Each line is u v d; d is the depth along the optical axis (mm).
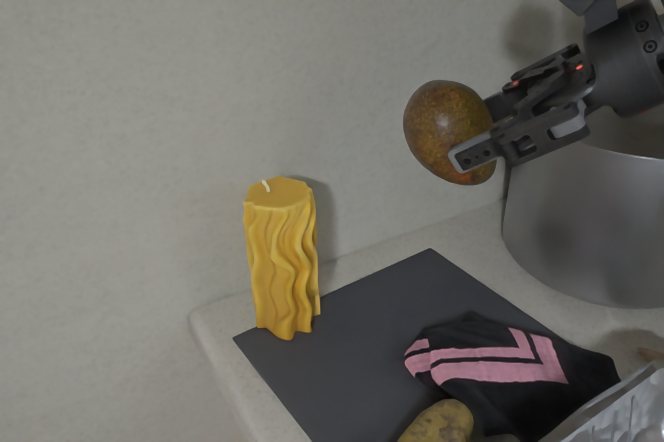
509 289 660
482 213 793
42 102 474
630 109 421
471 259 708
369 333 599
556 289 641
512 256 688
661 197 541
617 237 574
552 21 715
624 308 627
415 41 628
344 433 499
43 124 482
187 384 692
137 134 525
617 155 532
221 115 557
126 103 508
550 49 735
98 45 475
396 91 646
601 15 411
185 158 559
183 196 576
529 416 507
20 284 535
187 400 704
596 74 412
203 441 750
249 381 556
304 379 550
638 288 597
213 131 560
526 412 508
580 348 566
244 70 547
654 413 485
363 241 728
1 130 469
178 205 578
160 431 705
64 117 488
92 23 466
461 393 500
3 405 584
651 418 486
